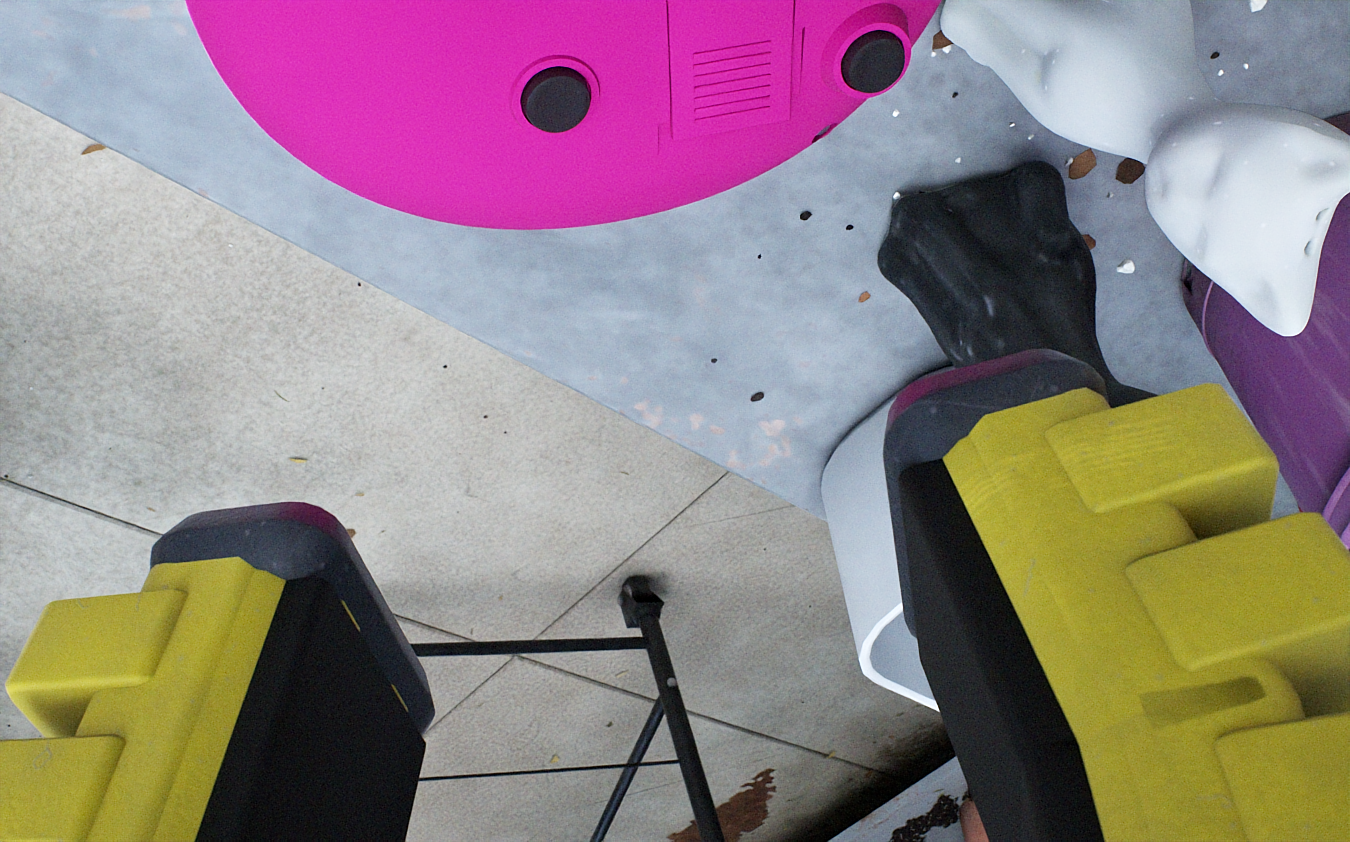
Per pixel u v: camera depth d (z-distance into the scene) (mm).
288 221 282
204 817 63
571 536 1752
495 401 1531
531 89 185
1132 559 61
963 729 71
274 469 1517
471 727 2037
